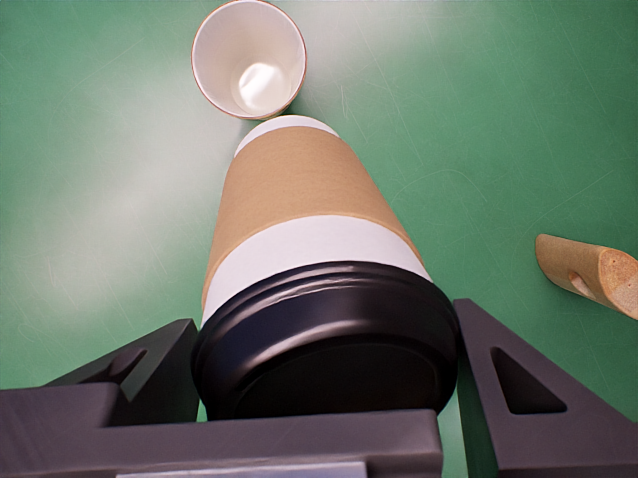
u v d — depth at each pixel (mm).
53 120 462
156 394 113
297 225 125
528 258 485
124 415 98
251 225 130
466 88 465
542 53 463
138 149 466
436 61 462
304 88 463
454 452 507
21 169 466
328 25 456
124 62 457
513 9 458
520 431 106
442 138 470
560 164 475
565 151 474
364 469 81
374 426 84
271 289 109
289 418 86
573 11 459
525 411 125
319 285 107
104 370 116
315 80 462
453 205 478
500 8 458
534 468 101
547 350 497
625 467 101
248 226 131
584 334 495
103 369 116
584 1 458
